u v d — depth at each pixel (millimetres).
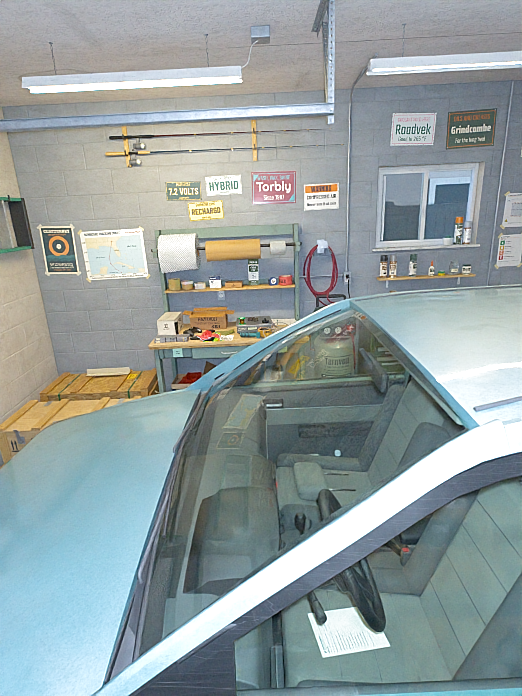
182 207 3643
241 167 3542
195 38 2274
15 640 956
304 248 3754
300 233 3715
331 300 3905
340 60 2716
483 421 805
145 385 3630
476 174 3654
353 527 746
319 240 3728
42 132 3456
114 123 2047
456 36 2416
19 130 2063
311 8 1999
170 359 4086
